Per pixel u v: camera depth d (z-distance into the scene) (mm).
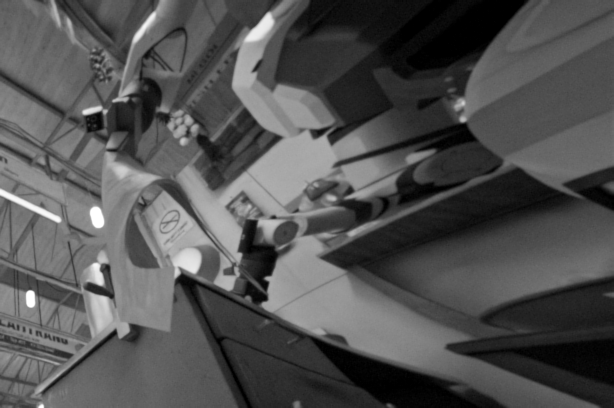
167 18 648
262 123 944
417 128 909
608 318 892
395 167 916
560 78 547
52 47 4265
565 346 855
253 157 1792
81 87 4645
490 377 1085
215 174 1925
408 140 906
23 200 3031
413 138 904
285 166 1631
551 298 903
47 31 4142
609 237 1101
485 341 877
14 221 8410
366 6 706
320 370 750
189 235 2040
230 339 612
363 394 752
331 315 1296
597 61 542
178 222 2150
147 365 698
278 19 796
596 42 545
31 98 4768
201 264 1784
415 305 1151
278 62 788
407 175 882
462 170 867
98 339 846
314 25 747
